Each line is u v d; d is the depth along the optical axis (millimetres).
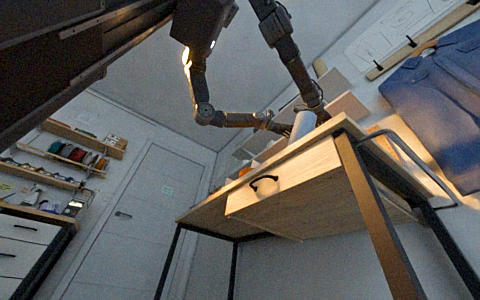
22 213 1209
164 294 1711
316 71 1339
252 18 1526
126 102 2417
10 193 1460
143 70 2020
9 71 212
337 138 419
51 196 1592
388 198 488
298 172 471
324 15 1455
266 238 1210
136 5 402
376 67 1060
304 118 660
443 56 736
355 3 1377
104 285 1512
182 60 1879
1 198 1369
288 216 660
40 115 287
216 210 959
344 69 1321
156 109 2454
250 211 664
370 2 1363
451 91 670
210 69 1921
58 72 282
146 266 1738
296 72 629
